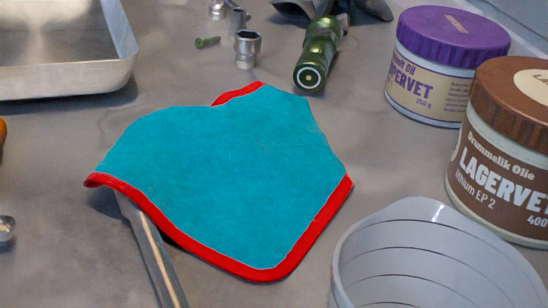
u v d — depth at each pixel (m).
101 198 0.353
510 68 0.374
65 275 0.299
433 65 0.445
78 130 0.411
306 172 0.378
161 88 0.473
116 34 0.504
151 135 0.383
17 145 0.388
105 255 0.314
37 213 0.336
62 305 0.283
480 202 0.360
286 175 0.372
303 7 0.597
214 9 0.598
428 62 0.446
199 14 0.612
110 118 0.428
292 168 0.377
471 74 0.443
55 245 0.316
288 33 0.594
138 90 0.466
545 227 0.345
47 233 0.323
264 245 0.329
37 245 0.315
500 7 0.540
